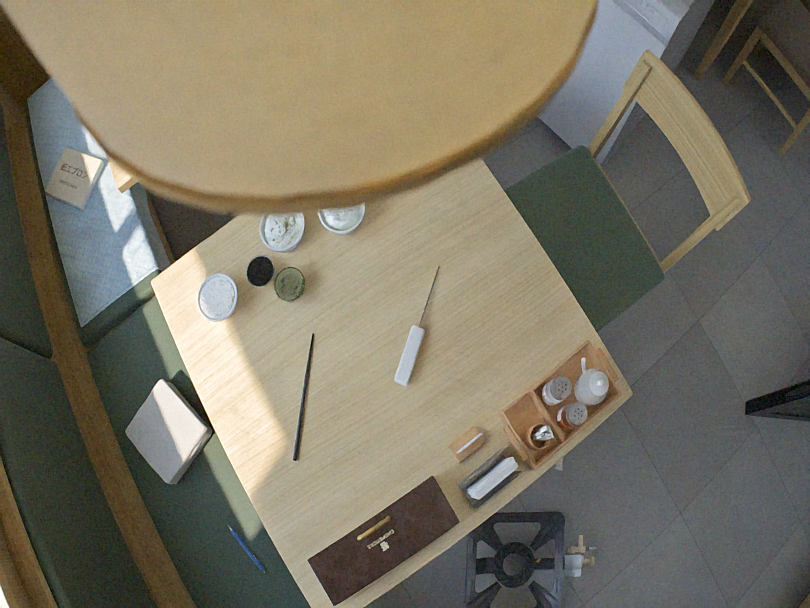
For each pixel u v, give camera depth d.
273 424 1.032
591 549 1.581
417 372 1.061
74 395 1.365
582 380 1.003
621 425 1.744
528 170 1.973
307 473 1.010
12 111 1.765
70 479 1.048
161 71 0.134
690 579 1.601
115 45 0.123
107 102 0.156
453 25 0.142
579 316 1.091
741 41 2.203
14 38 1.616
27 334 1.151
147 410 1.241
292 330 1.079
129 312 1.387
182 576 1.199
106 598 0.923
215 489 1.258
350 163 0.189
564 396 0.962
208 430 1.263
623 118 1.593
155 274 1.396
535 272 1.113
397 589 1.611
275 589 1.200
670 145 2.020
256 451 1.018
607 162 1.990
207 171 0.188
